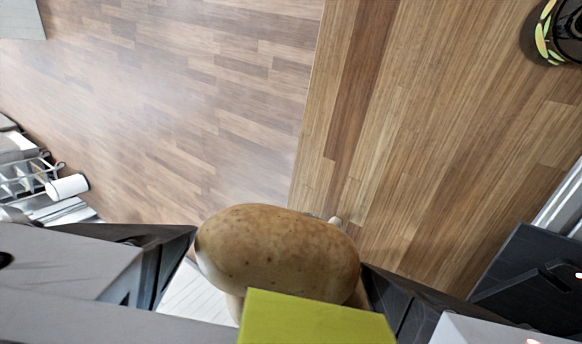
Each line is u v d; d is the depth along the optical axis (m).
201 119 1.919
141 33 1.959
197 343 0.050
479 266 0.340
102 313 0.052
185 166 2.223
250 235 0.111
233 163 1.891
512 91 0.267
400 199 0.366
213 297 2.353
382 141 0.353
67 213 3.658
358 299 0.468
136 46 2.042
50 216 3.555
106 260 0.066
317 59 0.363
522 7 0.245
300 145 0.425
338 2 0.325
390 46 0.311
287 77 1.433
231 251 0.109
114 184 3.130
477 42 0.269
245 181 1.887
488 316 0.091
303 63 1.357
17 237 0.067
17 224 0.071
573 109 0.250
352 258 0.125
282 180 1.697
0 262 0.058
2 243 0.064
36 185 4.045
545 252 0.268
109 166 3.037
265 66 1.484
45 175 3.661
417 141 0.330
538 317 0.282
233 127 1.774
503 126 0.280
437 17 0.279
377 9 0.306
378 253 0.414
